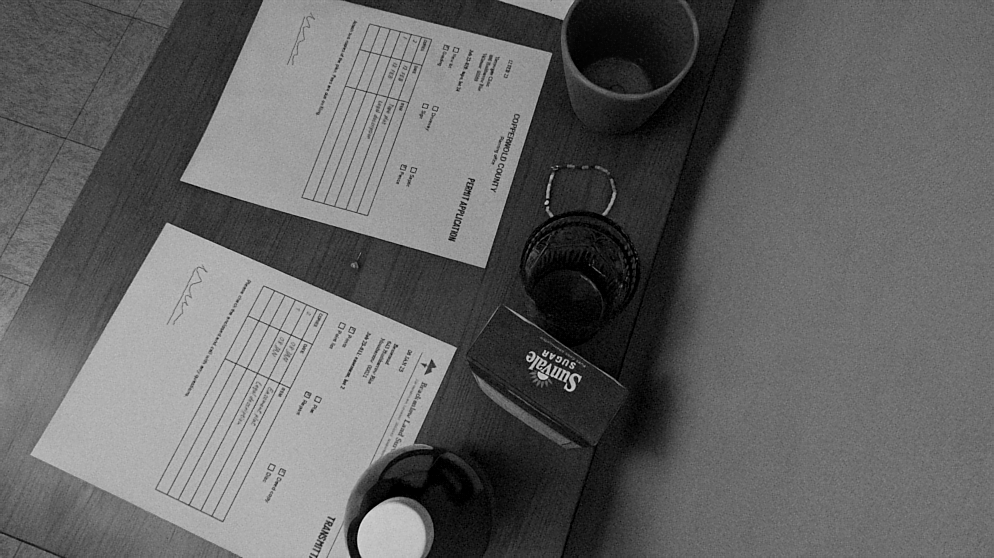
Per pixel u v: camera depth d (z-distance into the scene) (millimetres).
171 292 591
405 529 297
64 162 1429
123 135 629
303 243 601
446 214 605
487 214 605
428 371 572
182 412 566
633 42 612
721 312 390
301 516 545
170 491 551
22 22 1513
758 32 608
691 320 468
